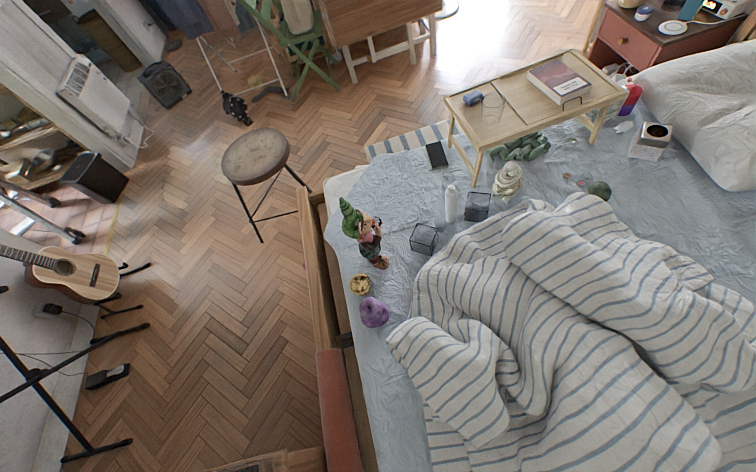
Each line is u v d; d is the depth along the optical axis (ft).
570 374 2.236
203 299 6.277
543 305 2.554
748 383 2.190
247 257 6.553
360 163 7.174
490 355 2.525
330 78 8.452
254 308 5.937
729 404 2.348
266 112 8.889
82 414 5.629
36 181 8.960
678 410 2.030
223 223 7.164
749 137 3.107
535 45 7.872
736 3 4.241
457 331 2.873
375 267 3.822
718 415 2.318
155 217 7.741
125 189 8.535
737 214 3.248
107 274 6.281
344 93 8.559
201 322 6.031
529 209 3.362
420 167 4.435
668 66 3.802
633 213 3.474
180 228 7.376
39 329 5.598
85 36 13.315
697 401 2.277
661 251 2.722
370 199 4.319
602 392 2.112
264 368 5.339
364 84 8.566
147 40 11.626
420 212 4.054
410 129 7.365
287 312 5.753
